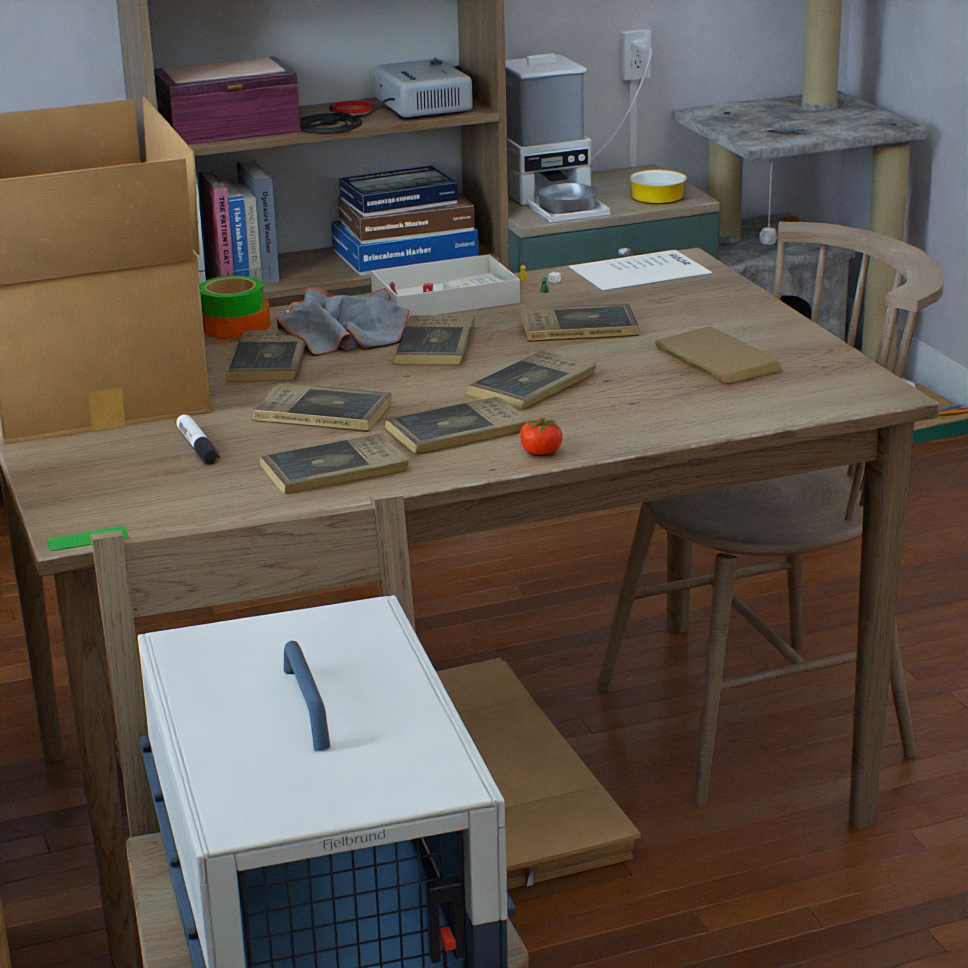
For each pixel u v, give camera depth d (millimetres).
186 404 2834
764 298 3249
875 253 3203
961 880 3020
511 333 3124
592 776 3202
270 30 4373
